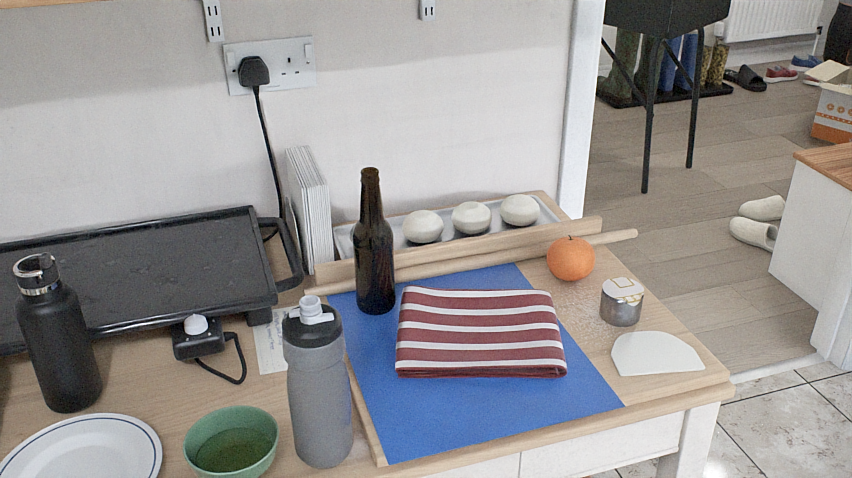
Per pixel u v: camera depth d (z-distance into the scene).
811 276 2.449
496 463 1.014
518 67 1.434
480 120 1.464
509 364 1.051
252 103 1.314
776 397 2.115
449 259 1.284
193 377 1.093
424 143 1.451
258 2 1.237
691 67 3.959
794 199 2.465
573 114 1.501
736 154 3.436
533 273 1.278
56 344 0.969
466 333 1.120
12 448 0.982
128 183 1.315
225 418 0.972
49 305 0.951
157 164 1.315
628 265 2.681
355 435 0.995
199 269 1.212
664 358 1.087
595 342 1.123
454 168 1.497
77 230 1.328
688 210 3.008
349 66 1.334
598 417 1.019
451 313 1.161
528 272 1.280
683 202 3.063
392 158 1.446
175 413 1.032
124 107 1.252
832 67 3.597
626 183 3.207
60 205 1.298
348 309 1.194
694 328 2.378
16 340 1.052
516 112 1.479
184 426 1.012
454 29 1.360
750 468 1.903
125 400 1.055
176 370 1.106
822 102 3.494
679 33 2.799
